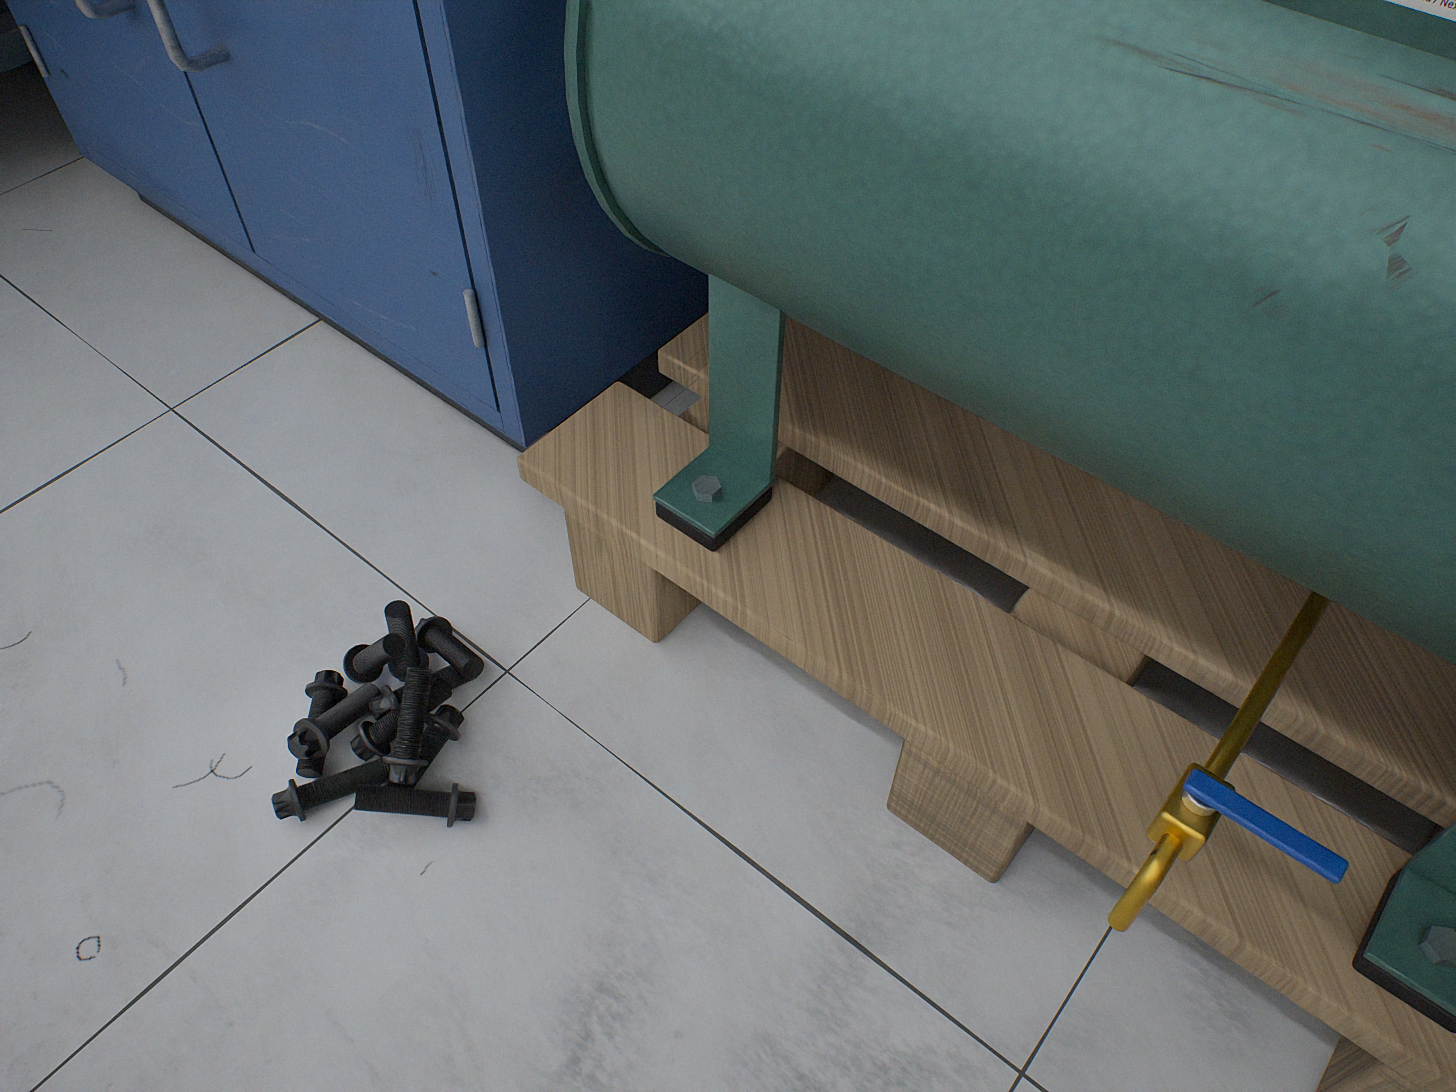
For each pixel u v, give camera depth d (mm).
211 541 820
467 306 712
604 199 582
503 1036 602
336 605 784
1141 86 378
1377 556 405
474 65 588
